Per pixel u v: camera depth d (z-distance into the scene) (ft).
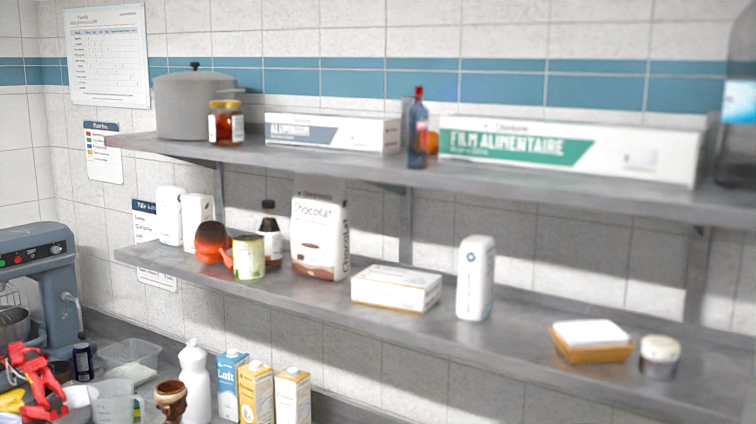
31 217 7.984
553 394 4.807
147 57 6.667
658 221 4.164
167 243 6.100
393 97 5.110
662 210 3.205
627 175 3.614
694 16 3.829
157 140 5.395
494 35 4.552
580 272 4.519
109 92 7.121
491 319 4.419
